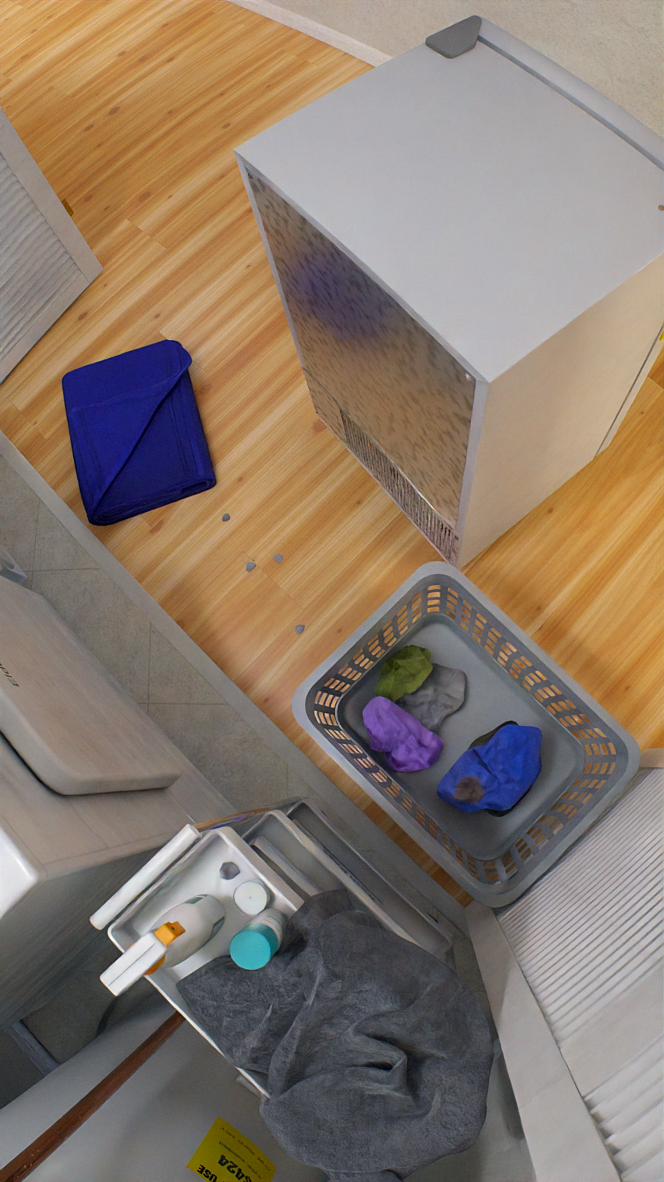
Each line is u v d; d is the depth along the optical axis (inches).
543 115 34.17
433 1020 28.44
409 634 61.40
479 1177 35.92
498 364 31.04
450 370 33.61
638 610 60.65
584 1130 16.94
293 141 35.44
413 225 33.24
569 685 49.80
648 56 50.85
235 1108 34.83
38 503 69.88
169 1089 34.05
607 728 49.33
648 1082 17.52
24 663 40.97
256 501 67.06
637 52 51.34
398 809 49.86
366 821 59.43
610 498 63.16
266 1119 27.49
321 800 60.36
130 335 73.03
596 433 55.18
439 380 35.72
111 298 74.51
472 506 47.14
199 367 71.05
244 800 61.11
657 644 59.78
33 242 64.60
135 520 68.13
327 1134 26.46
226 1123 32.87
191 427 66.42
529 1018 27.60
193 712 63.36
